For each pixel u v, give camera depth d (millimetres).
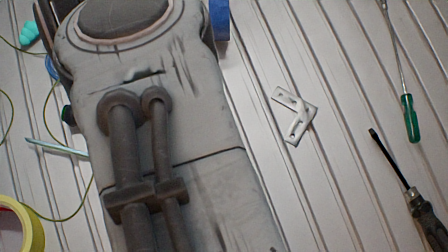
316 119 699
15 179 693
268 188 670
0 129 705
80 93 147
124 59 149
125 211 119
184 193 122
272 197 666
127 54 150
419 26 748
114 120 131
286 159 695
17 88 726
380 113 700
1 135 702
